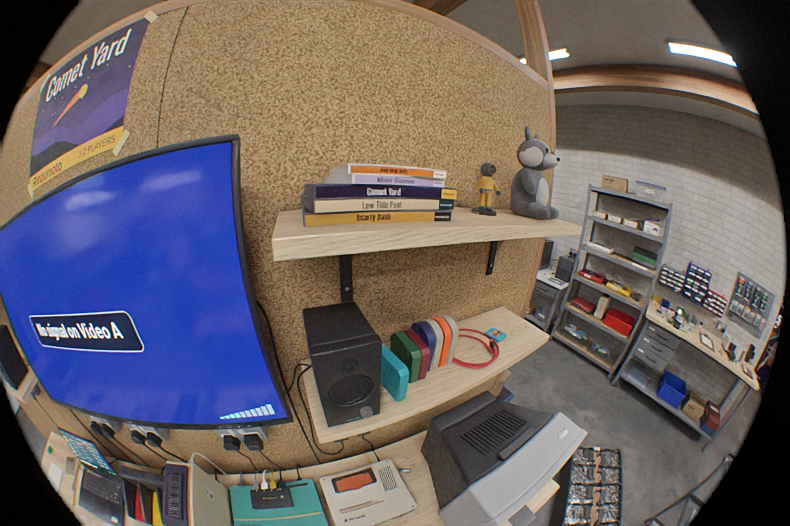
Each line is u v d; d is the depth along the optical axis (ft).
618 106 4.232
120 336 0.674
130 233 0.625
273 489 1.359
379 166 0.804
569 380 5.455
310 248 0.670
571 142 6.765
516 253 2.217
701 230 2.279
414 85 1.248
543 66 1.669
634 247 4.664
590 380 5.180
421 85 1.265
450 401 2.724
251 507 1.114
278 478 1.646
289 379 1.581
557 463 0.984
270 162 1.095
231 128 0.934
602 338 6.341
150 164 0.593
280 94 0.977
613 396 4.195
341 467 1.938
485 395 2.078
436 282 1.850
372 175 0.780
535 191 1.335
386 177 0.806
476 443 1.466
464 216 1.188
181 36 0.523
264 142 1.043
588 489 1.765
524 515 1.102
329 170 1.142
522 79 1.562
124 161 0.509
